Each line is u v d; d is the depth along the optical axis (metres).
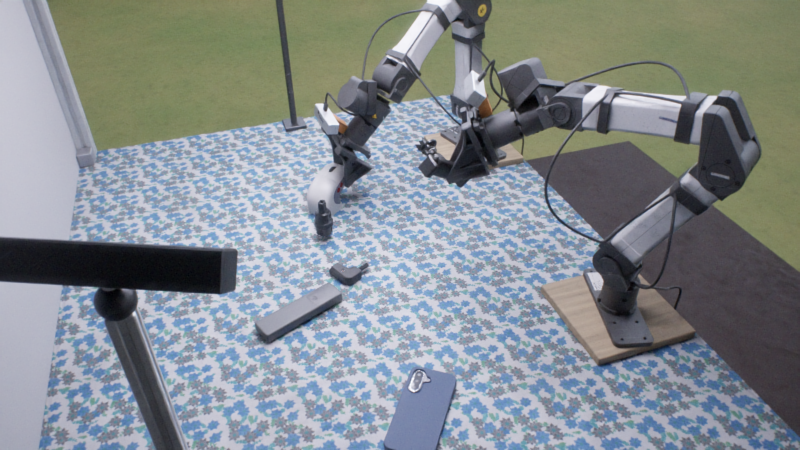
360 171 1.427
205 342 1.133
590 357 1.090
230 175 1.595
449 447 0.952
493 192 1.513
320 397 1.031
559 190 3.166
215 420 0.998
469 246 1.346
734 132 0.857
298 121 1.805
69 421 1.001
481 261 1.305
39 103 1.379
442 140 1.688
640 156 3.424
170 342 1.135
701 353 1.094
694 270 2.656
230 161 1.651
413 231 1.392
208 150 1.701
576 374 1.061
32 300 1.071
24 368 0.971
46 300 1.145
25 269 0.393
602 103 0.954
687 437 0.959
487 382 1.050
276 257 1.326
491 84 1.064
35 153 1.269
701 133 0.867
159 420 0.489
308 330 1.153
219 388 1.049
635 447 0.946
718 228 2.890
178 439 0.502
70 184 1.504
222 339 1.139
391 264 1.301
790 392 2.139
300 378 1.063
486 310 1.188
